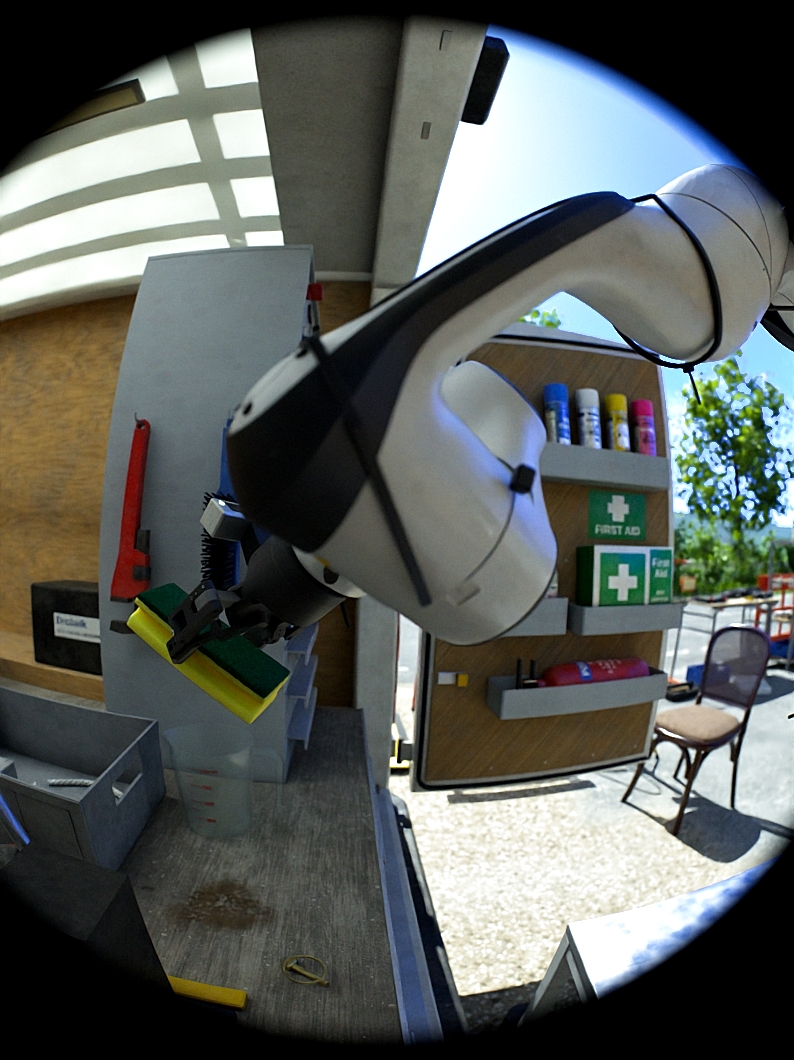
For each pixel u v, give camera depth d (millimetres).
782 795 1298
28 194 582
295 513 174
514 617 219
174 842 477
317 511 173
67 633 973
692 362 212
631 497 1160
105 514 704
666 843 1293
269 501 172
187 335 724
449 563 195
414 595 207
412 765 1126
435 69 385
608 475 1069
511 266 164
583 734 1128
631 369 1179
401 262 951
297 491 166
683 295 173
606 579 1045
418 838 1619
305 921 362
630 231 161
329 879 449
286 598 333
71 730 583
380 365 162
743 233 156
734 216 156
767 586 4119
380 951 318
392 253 915
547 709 997
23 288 946
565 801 1838
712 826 1298
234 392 725
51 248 809
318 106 531
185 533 712
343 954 311
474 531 194
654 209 169
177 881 394
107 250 886
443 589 203
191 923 324
